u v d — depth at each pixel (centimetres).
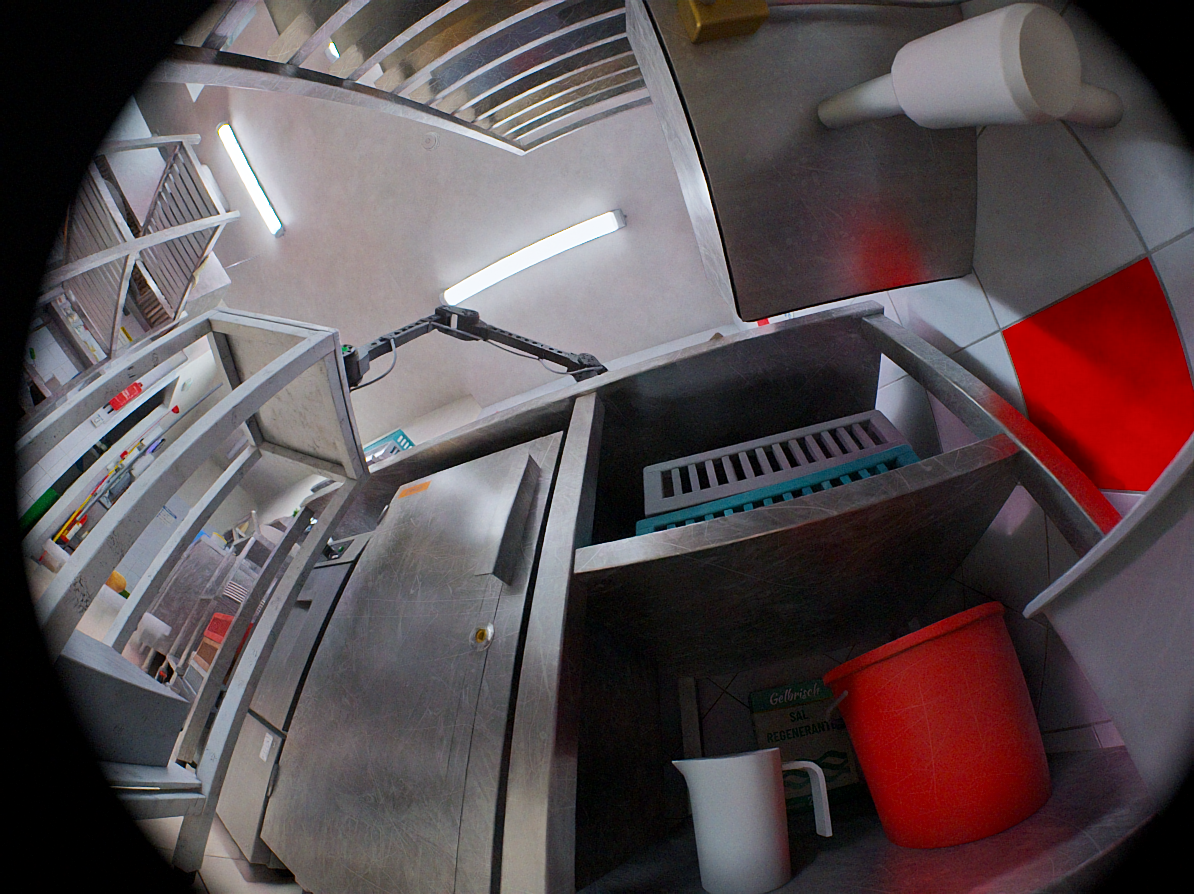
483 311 194.3
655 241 172.1
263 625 30.8
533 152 134.2
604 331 209.3
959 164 20.0
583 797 27.4
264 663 28.5
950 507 26.9
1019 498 29.5
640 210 159.9
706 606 37.5
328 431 51.2
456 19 20.7
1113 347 13.2
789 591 36.2
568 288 188.9
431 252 164.4
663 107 25.9
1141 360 10.7
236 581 115.3
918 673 21.1
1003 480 24.7
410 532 49.6
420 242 159.1
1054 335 19.6
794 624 45.3
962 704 17.3
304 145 120.7
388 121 106.5
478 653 29.5
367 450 160.3
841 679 27.8
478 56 30.0
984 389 27.8
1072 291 15.8
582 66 44.1
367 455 151.9
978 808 11.3
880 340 43.6
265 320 34.6
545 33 29.0
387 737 23.6
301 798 17.5
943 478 24.0
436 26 20.8
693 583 32.9
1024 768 11.3
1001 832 9.0
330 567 53.4
